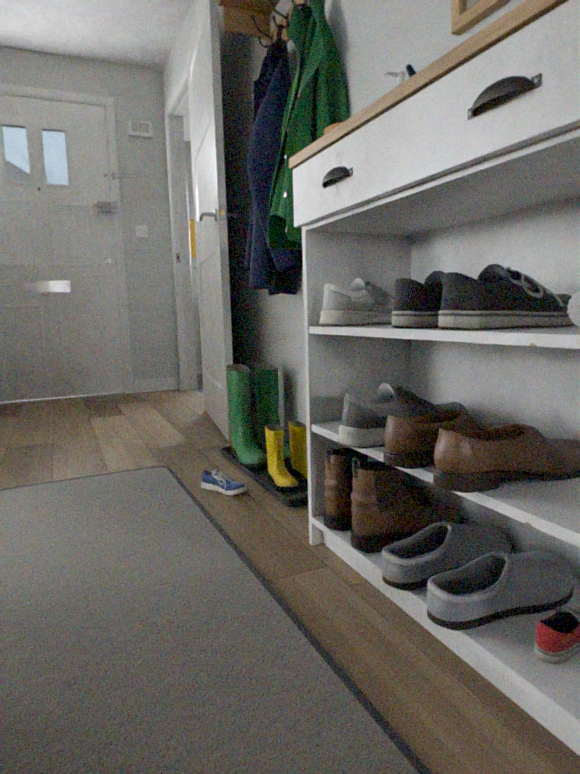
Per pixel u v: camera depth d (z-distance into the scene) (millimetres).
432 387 1266
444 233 1181
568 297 842
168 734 700
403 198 856
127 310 3809
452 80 690
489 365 1091
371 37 1407
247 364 2564
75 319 3681
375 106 843
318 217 1065
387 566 929
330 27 1594
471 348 1135
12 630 944
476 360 1124
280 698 762
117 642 904
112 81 3594
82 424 2800
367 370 1284
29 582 1117
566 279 909
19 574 1154
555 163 663
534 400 994
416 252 1277
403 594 934
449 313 762
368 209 942
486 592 800
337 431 1151
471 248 1109
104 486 1745
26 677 818
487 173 706
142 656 865
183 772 640
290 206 1538
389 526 1074
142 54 3471
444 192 818
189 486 1743
